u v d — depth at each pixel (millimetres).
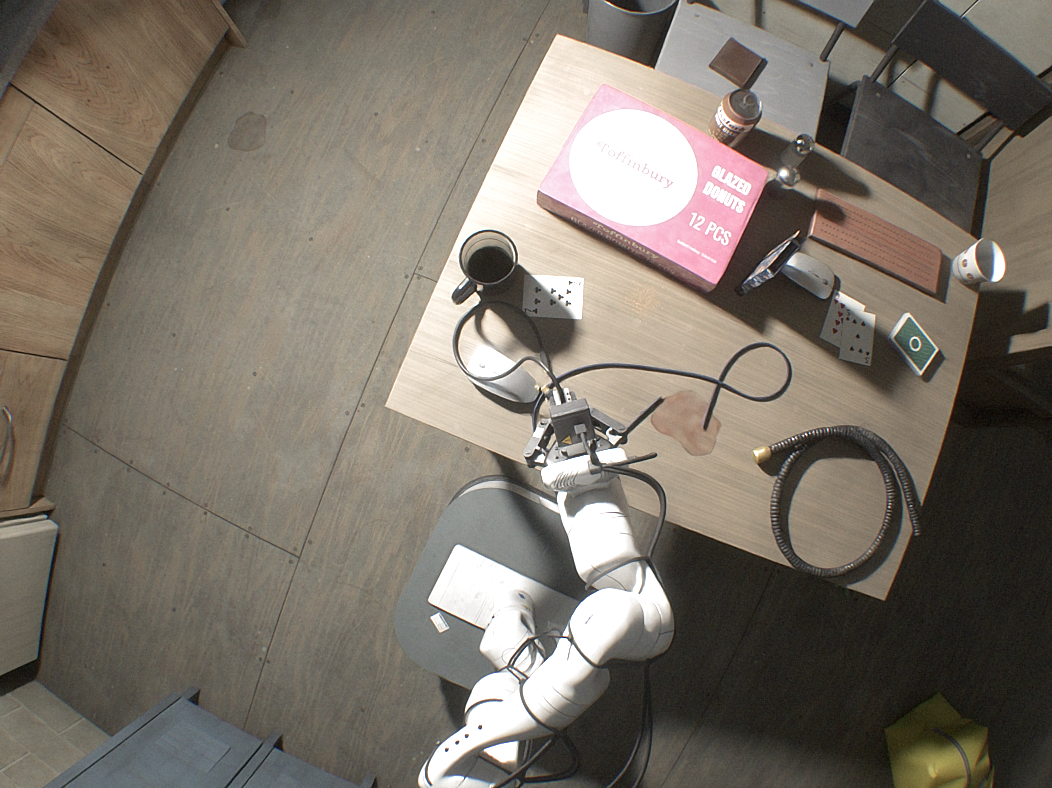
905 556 1736
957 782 1375
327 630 1731
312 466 1756
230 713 1715
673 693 1719
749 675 1720
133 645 1726
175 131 1785
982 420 1615
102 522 1747
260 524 1747
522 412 1013
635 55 1625
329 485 1753
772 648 1724
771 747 1706
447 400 1014
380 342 1773
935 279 1005
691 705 1716
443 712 1718
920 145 1342
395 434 1760
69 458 1758
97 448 1759
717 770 1703
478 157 1800
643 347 1017
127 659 1723
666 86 1041
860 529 1001
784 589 1734
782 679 1718
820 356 1016
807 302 1021
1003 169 1298
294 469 1756
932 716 1612
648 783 1702
